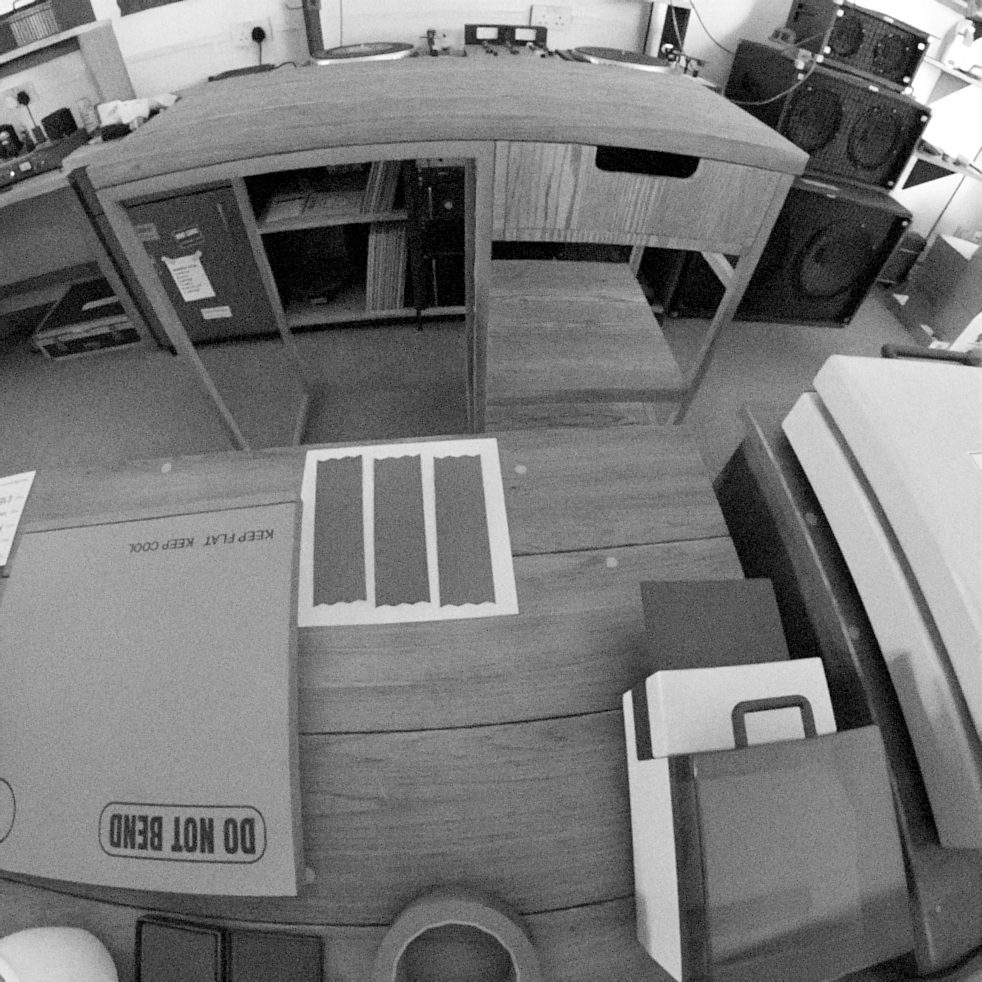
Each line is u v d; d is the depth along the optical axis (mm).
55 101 1212
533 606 405
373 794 317
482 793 321
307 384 1501
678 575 425
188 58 1252
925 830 260
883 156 1386
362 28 1302
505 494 466
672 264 1636
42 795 263
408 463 479
